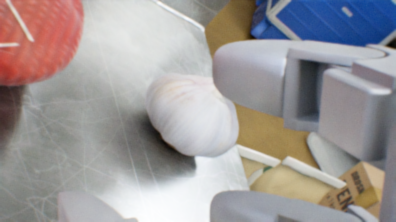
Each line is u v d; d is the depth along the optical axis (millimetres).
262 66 175
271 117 2595
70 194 143
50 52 254
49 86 306
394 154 111
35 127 279
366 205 1443
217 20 2895
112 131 317
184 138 320
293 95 172
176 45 436
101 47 364
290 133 2623
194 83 326
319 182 1387
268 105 177
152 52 404
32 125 279
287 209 190
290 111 174
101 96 331
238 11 3184
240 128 2329
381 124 141
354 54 161
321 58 164
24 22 253
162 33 433
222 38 2792
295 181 1356
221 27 2872
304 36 2924
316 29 2893
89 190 277
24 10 256
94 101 324
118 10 409
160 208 303
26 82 242
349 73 154
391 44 3975
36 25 255
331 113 155
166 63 407
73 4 294
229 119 328
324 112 158
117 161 304
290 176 1338
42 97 296
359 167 1510
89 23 372
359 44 2900
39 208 249
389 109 141
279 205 195
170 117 317
